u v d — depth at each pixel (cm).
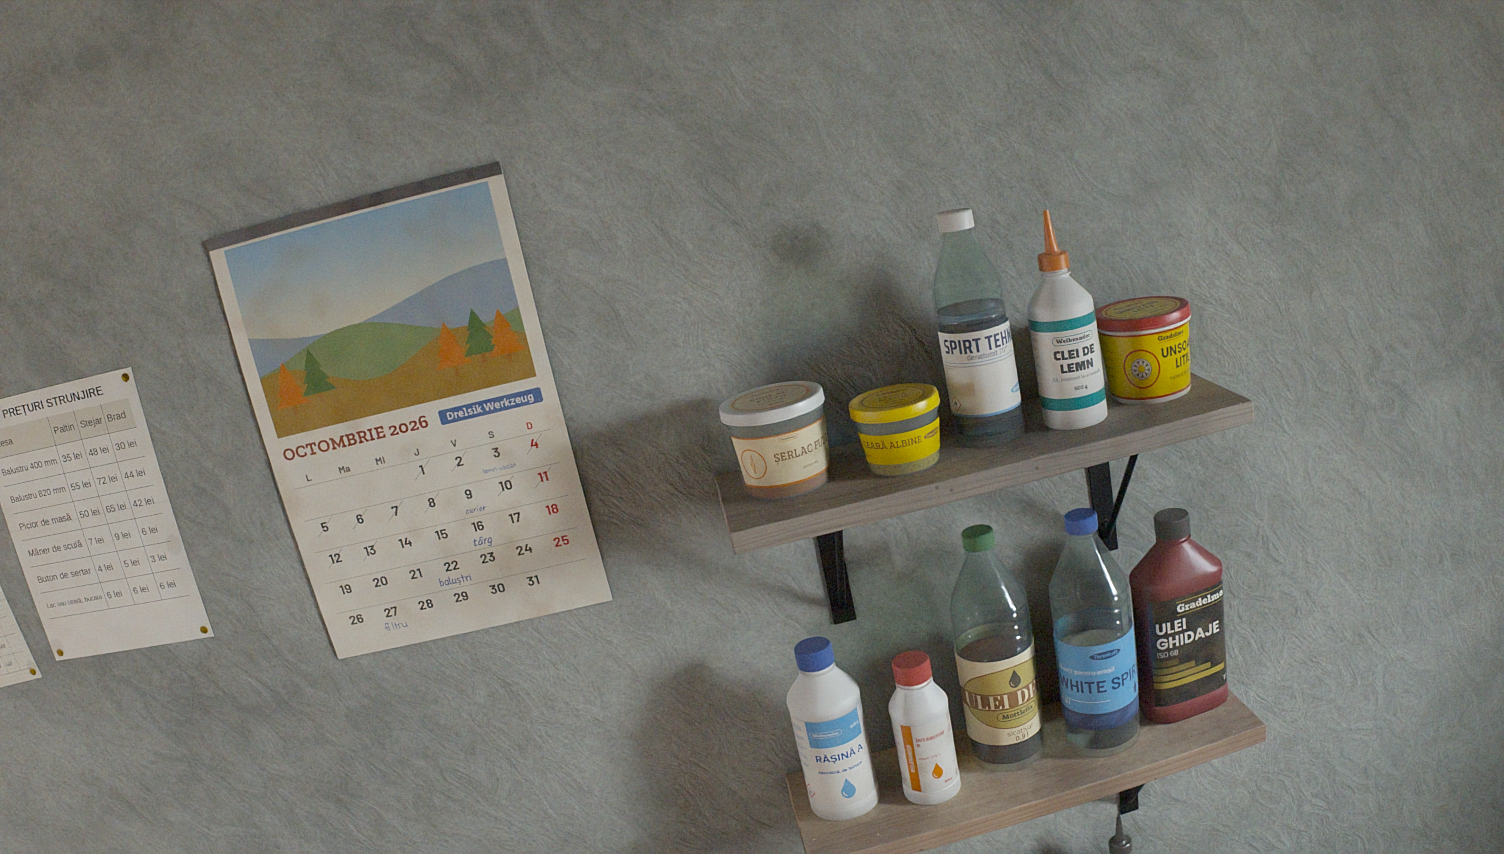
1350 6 108.6
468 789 117.0
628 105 102.7
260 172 99.7
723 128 104.3
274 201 100.5
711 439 111.1
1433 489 123.9
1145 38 106.9
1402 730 132.4
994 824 106.3
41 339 100.2
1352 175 113.1
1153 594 109.0
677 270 106.9
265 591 109.1
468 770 116.5
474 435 107.8
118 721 110.4
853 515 96.6
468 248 103.6
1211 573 109.1
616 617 114.3
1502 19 111.1
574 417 108.9
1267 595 123.8
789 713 119.3
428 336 105.1
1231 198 111.9
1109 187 110.1
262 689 111.6
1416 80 111.5
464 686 114.1
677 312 107.8
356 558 109.2
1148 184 110.5
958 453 102.9
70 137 96.1
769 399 101.7
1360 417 120.1
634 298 107.0
